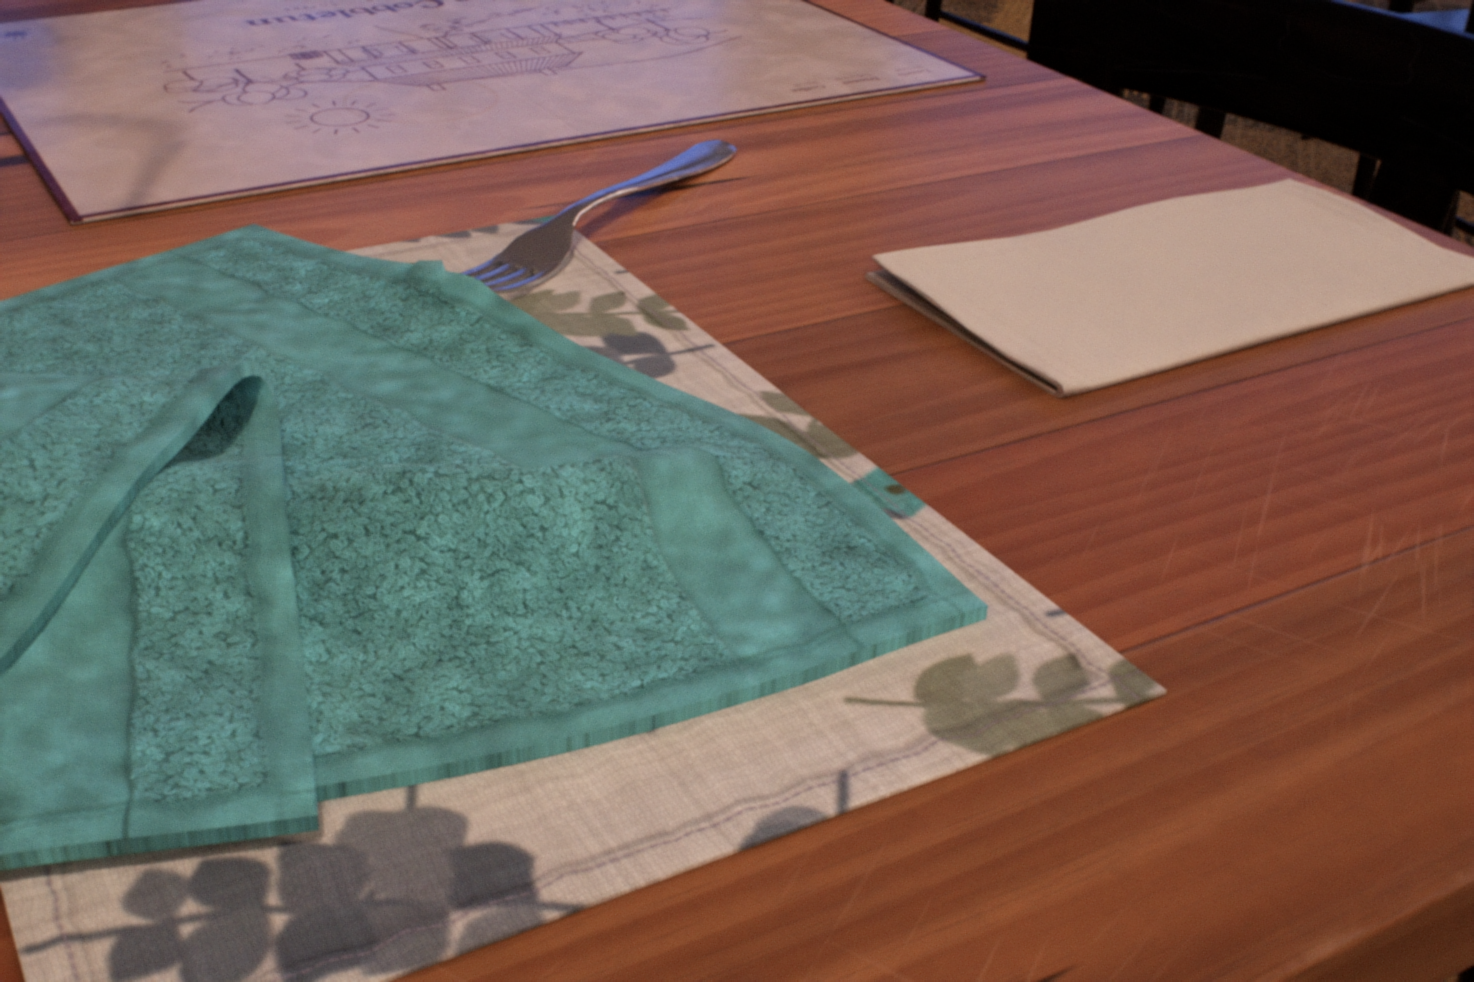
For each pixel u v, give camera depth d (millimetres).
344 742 347
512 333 514
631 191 622
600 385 492
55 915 307
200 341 510
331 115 714
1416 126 903
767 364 519
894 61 808
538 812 336
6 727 341
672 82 768
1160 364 521
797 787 345
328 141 684
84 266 572
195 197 626
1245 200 647
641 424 472
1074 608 407
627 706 360
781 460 453
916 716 367
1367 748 363
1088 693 376
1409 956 330
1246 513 449
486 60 791
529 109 727
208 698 352
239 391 457
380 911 311
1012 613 403
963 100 763
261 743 340
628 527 408
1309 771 356
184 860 321
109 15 846
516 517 395
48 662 360
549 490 400
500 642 378
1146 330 541
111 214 609
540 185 651
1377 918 319
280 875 319
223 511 393
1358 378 523
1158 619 404
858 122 731
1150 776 353
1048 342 529
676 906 316
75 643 365
